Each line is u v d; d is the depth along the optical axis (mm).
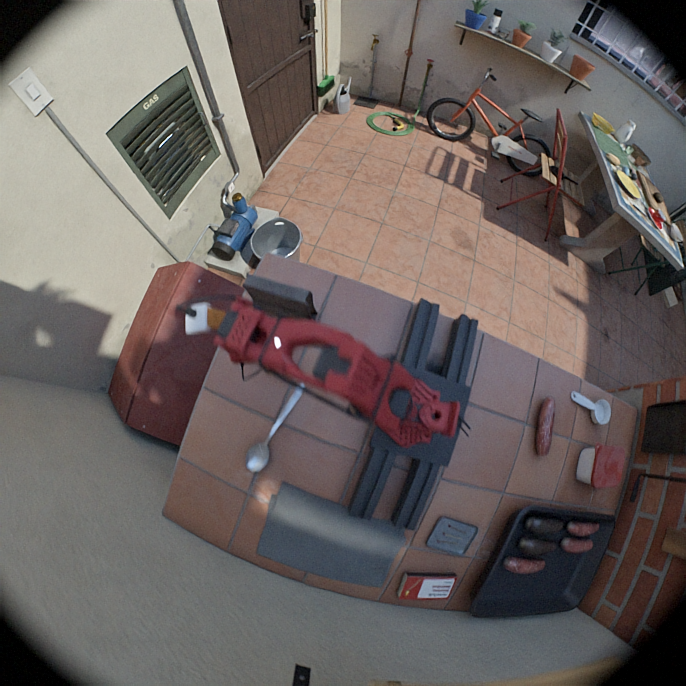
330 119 1863
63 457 390
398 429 433
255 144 1377
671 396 375
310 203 1622
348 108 1862
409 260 1529
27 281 477
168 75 588
